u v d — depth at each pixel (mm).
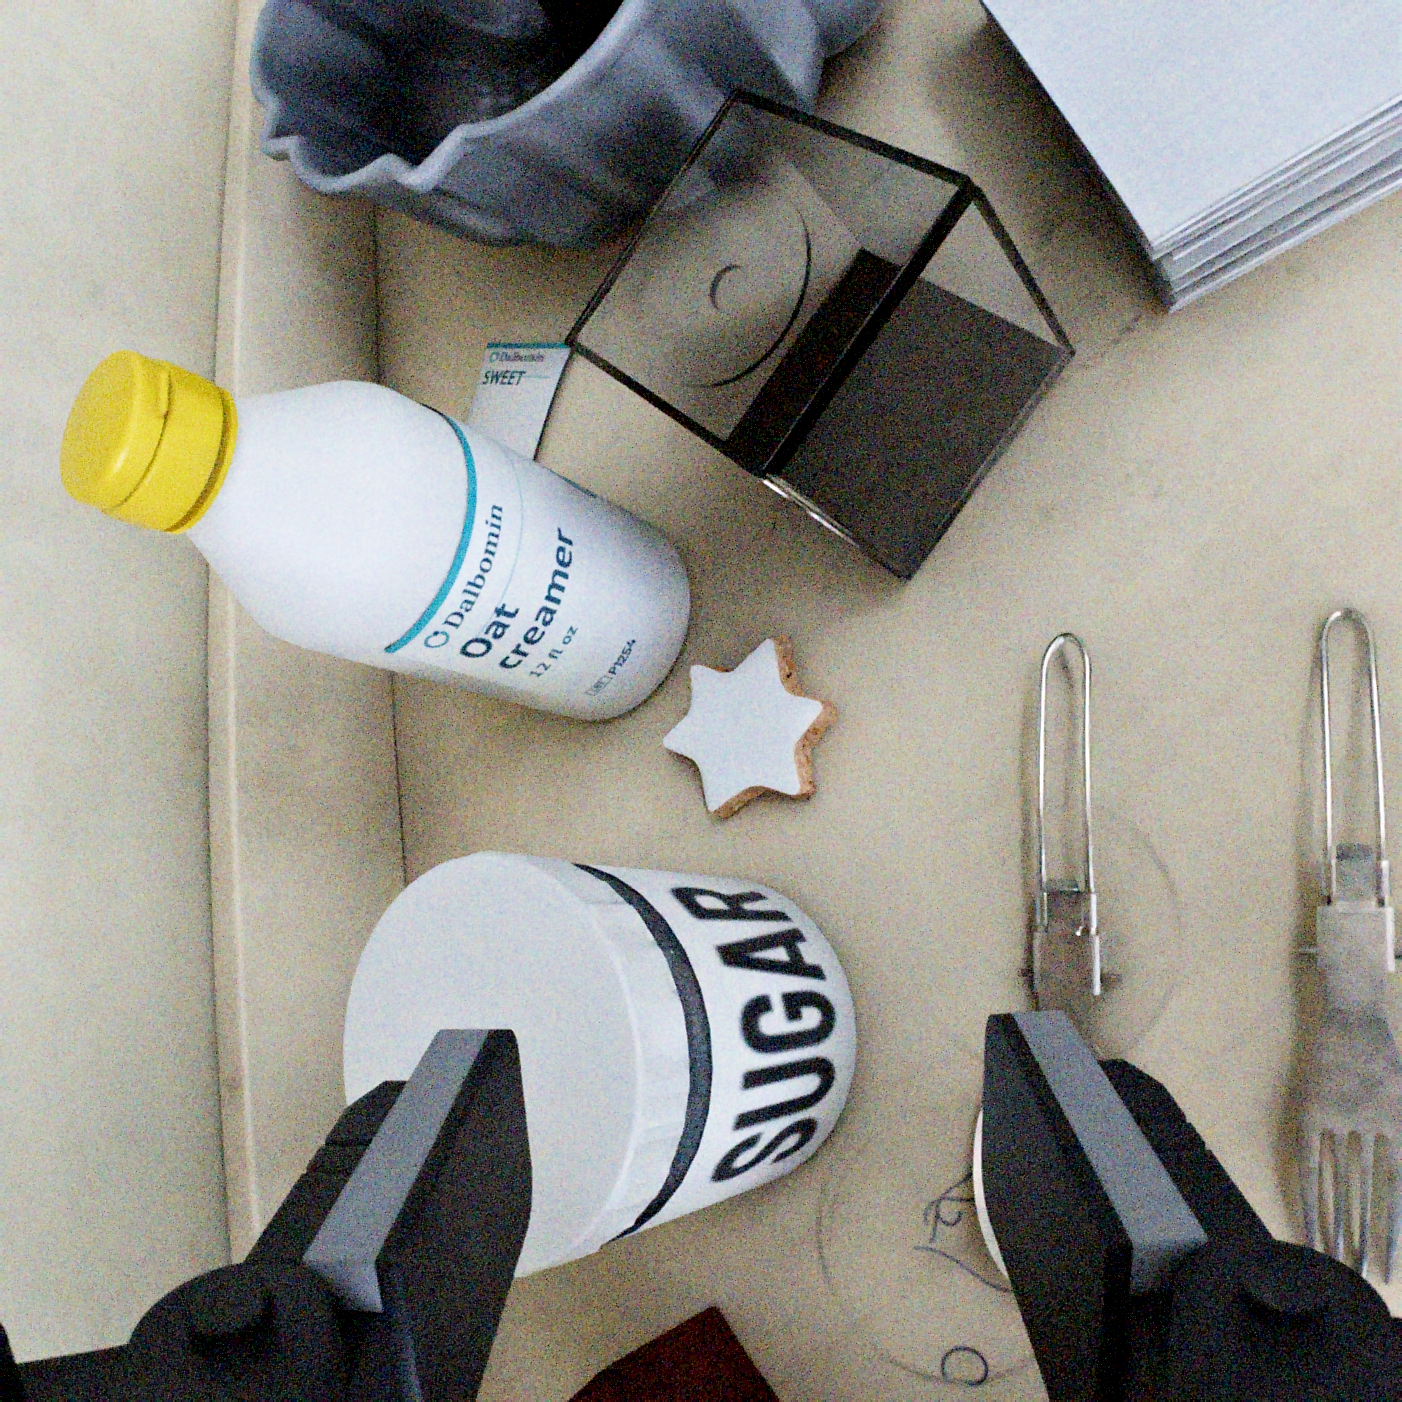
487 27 415
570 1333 300
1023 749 258
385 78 398
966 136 296
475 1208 83
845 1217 261
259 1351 55
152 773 315
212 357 379
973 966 255
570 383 367
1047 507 265
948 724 270
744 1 256
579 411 362
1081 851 246
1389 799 211
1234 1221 70
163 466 197
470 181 295
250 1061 296
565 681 292
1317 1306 53
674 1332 256
